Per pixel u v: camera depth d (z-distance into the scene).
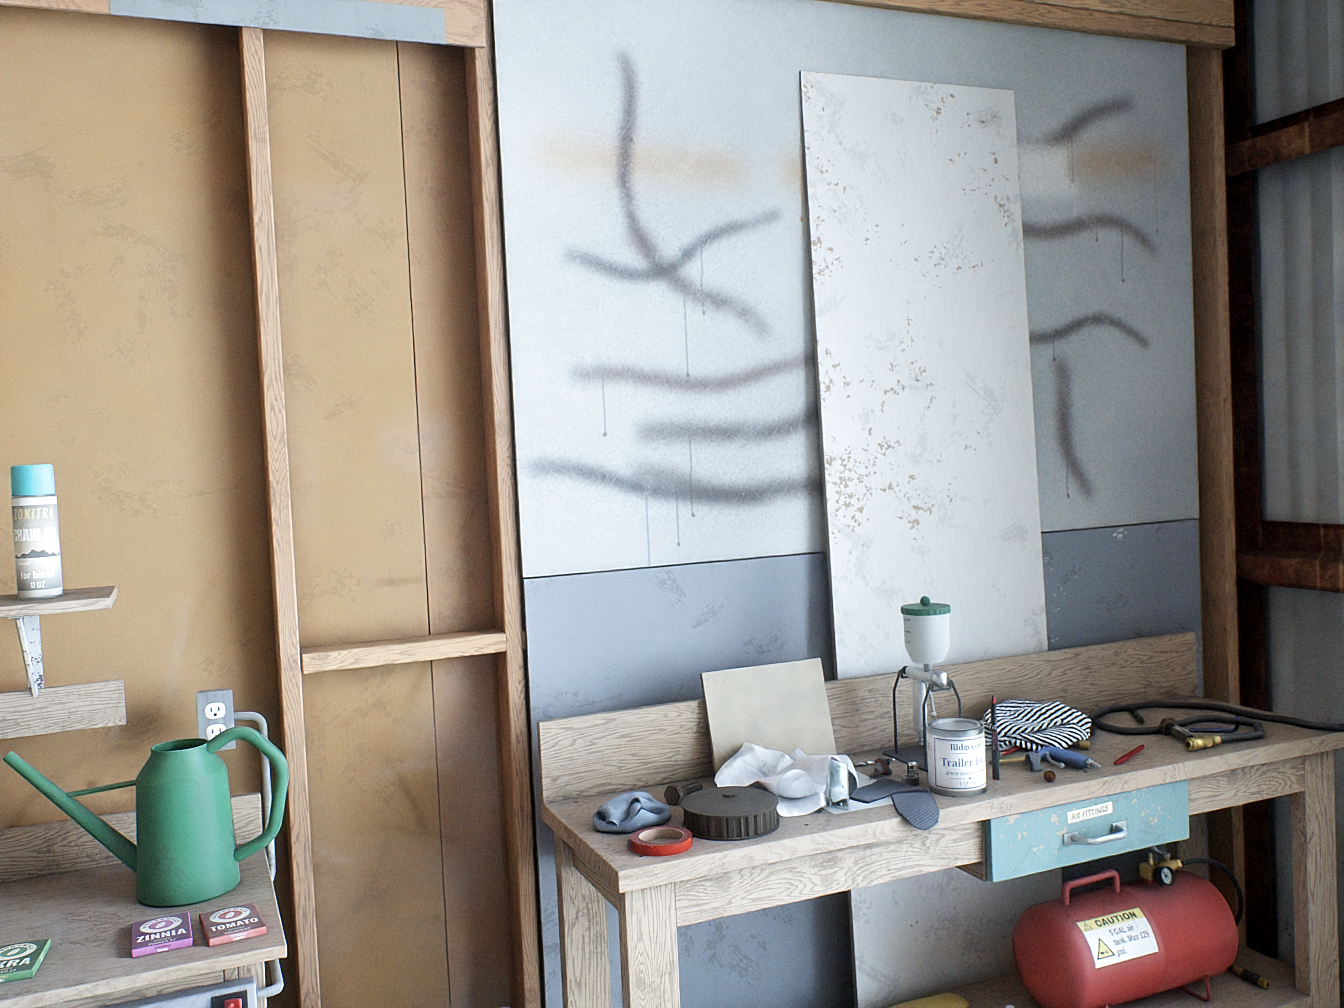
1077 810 2.278
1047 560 2.926
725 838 2.027
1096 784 2.283
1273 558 3.094
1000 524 2.811
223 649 2.280
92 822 1.932
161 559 2.235
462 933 2.474
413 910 2.433
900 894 2.682
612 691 2.486
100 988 1.628
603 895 2.123
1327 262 3.104
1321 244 3.117
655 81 2.496
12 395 2.133
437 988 2.455
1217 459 3.183
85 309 2.176
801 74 2.626
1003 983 2.694
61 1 2.061
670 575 2.532
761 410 2.609
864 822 2.090
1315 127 2.907
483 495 2.473
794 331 2.637
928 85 2.757
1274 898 3.412
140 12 2.109
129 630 2.216
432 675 2.440
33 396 2.146
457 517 2.453
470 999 2.483
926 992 2.704
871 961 2.649
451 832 2.461
